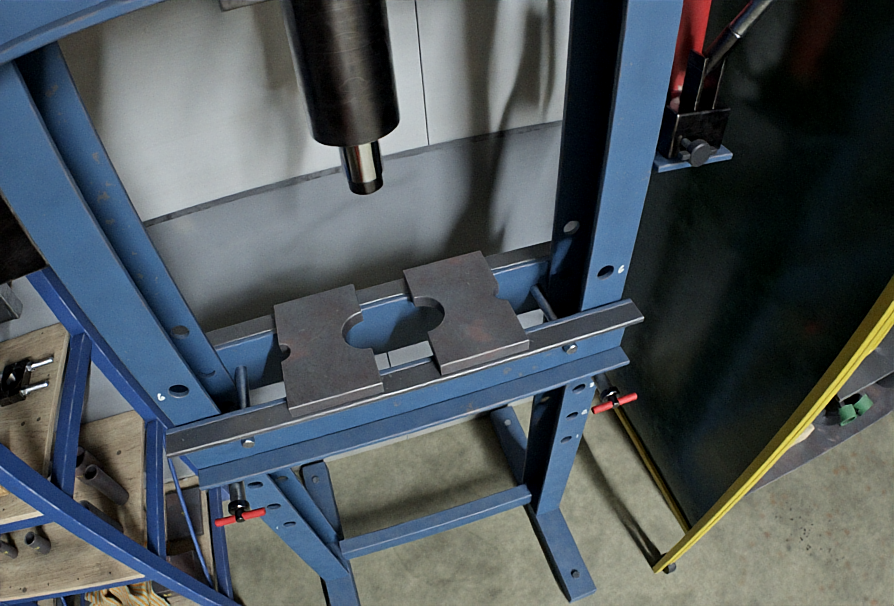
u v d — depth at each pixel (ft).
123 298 1.716
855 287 1.864
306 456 2.569
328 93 1.505
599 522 4.882
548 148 3.439
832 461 5.010
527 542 4.810
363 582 4.632
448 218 3.627
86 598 3.961
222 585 4.241
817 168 1.892
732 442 3.005
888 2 1.277
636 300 3.768
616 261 2.428
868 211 1.700
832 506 4.679
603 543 4.741
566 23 2.797
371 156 1.790
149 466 3.684
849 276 1.883
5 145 1.185
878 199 1.636
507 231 3.885
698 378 3.229
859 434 5.175
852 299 1.895
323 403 2.291
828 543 4.433
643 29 1.578
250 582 4.638
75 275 1.577
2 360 2.925
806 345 2.232
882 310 1.722
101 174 1.698
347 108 1.544
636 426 4.289
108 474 3.582
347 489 5.267
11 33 0.964
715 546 4.596
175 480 4.046
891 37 1.329
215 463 2.543
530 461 4.686
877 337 1.879
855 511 4.599
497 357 2.443
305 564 4.757
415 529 4.539
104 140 2.441
